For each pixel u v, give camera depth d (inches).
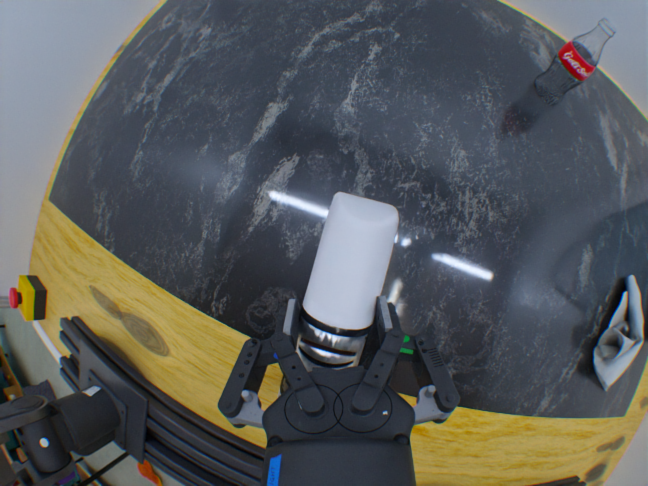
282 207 10.24
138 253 10.73
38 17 4.57
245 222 10.32
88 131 12.39
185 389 9.91
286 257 10.02
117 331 10.57
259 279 10.02
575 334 8.22
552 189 9.17
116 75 12.80
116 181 11.40
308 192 10.21
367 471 2.78
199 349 10.06
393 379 9.11
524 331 8.69
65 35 7.92
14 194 9.52
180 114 11.37
